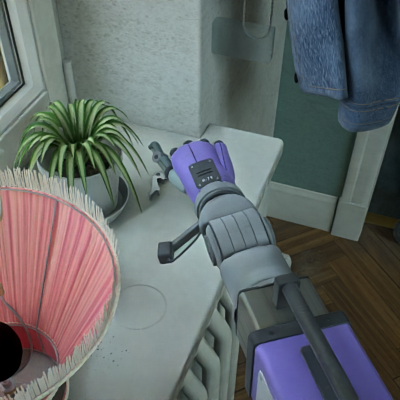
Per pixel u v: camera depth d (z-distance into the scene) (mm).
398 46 922
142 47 985
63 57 1044
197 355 962
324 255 1958
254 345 554
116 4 946
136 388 730
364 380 524
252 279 631
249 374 589
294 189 1966
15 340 644
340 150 1804
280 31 1531
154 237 902
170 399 722
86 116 869
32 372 744
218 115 1160
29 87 966
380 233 2027
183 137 1071
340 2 913
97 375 741
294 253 1962
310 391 517
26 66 946
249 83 1346
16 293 716
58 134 852
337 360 508
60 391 693
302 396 513
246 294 608
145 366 751
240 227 690
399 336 1744
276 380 525
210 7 941
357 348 549
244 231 688
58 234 674
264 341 554
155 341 776
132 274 853
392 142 2368
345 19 887
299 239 2006
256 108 1495
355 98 943
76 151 809
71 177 809
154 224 921
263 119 1625
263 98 1548
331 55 905
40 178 656
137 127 1090
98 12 968
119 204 944
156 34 959
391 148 2342
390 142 2368
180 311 809
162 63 993
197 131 1068
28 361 684
